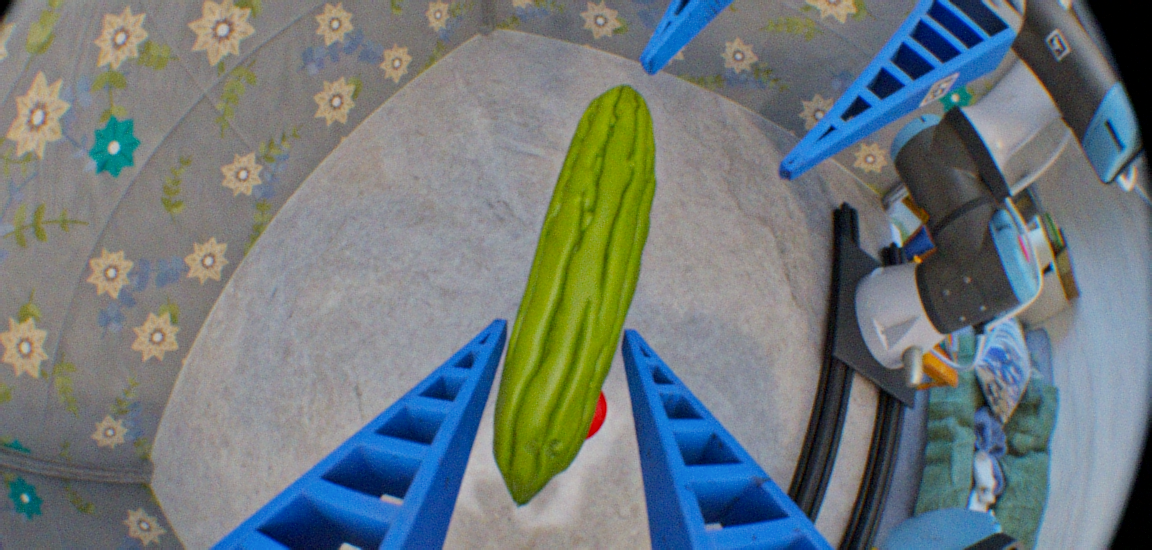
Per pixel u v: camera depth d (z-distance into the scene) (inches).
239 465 9.45
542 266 3.66
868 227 14.55
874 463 9.16
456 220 13.91
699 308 12.46
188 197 8.76
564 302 3.40
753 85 16.04
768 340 11.94
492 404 11.07
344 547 8.73
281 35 8.97
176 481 8.48
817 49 11.47
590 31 18.54
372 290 12.64
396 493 2.09
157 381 9.14
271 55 9.18
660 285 12.82
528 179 14.79
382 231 13.73
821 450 9.06
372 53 14.28
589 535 9.36
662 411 2.44
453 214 14.03
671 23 3.24
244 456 9.64
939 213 6.47
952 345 25.89
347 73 13.69
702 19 3.21
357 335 11.90
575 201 3.70
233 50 7.34
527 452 3.13
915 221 45.30
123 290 6.58
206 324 11.84
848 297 11.17
